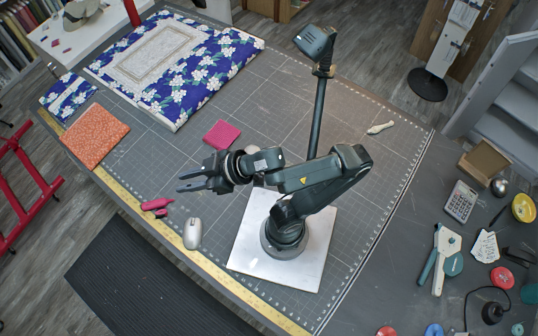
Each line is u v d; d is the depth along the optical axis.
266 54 1.337
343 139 1.130
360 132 1.143
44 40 1.455
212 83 1.196
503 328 0.794
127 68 1.320
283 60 1.318
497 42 2.833
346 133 1.142
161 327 1.647
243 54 1.267
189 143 1.132
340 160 0.591
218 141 1.111
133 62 1.337
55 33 1.476
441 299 0.860
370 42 2.705
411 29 2.829
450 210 0.983
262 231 0.920
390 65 2.567
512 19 3.099
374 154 1.100
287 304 0.878
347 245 0.955
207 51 1.283
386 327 0.823
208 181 0.605
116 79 1.291
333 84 1.252
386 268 0.917
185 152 1.115
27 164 2.021
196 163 1.094
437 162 1.083
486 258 0.900
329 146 1.117
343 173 0.602
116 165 1.096
